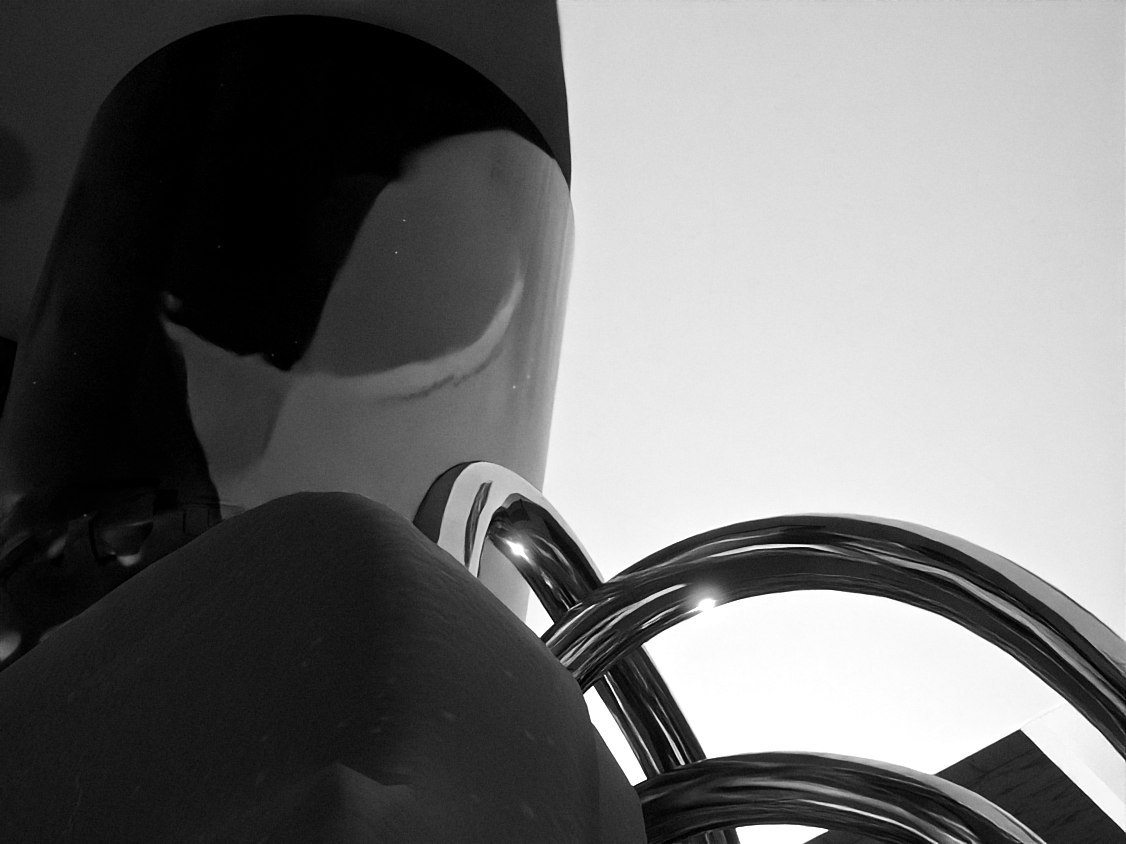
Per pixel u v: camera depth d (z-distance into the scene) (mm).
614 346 396
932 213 372
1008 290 381
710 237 379
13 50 367
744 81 360
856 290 384
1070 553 418
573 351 397
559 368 400
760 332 391
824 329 390
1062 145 362
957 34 351
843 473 410
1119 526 412
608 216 379
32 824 80
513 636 77
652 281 386
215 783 73
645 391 402
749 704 450
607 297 389
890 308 386
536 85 364
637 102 364
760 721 453
